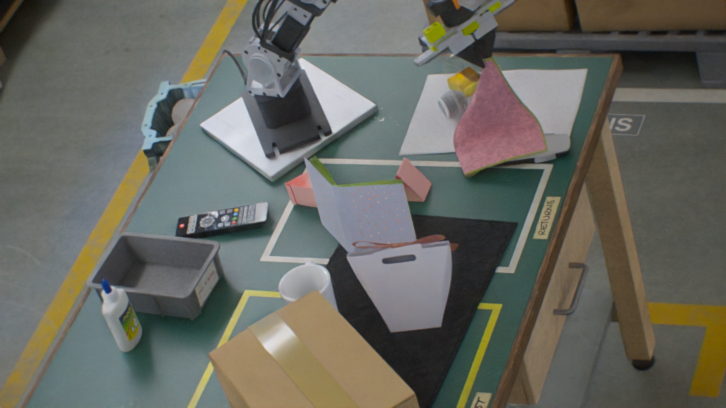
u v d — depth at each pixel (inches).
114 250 127.71
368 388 107.31
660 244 160.97
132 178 186.76
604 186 138.01
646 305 147.60
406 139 132.09
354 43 194.25
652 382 149.54
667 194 165.40
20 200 188.85
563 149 126.00
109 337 124.65
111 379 121.56
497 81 124.34
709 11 170.60
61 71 204.36
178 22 205.59
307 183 129.07
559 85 132.31
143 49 203.41
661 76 177.74
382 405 106.04
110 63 203.04
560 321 126.13
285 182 132.07
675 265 158.63
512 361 113.80
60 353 124.69
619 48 175.11
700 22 171.77
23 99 202.23
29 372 169.23
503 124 127.94
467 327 116.72
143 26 206.80
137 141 191.18
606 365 152.20
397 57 139.67
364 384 107.63
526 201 124.20
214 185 133.85
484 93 125.18
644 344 148.35
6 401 167.12
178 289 126.38
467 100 131.84
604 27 175.51
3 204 189.09
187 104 187.30
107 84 200.19
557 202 123.33
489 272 119.84
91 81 201.41
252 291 124.43
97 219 183.34
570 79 132.50
